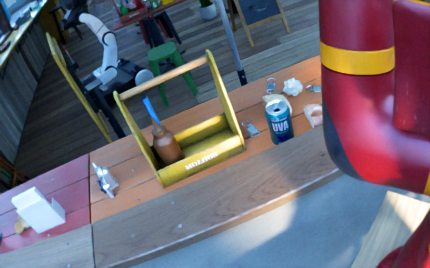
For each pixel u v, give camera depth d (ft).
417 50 0.870
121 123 9.933
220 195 2.599
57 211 3.020
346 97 1.316
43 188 3.598
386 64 1.214
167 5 9.390
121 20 9.366
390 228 2.101
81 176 3.551
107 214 3.013
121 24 9.406
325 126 1.501
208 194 2.642
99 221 2.749
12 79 12.264
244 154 3.084
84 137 10.010
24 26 12.676
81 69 14.328
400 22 0.856
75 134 10.317
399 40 0.902
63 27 9.171
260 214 2.461
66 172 3.690
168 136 2.945
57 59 5.564
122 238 2.543
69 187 3.471
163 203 2.706
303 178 2.474
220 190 2.637
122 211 2.767
